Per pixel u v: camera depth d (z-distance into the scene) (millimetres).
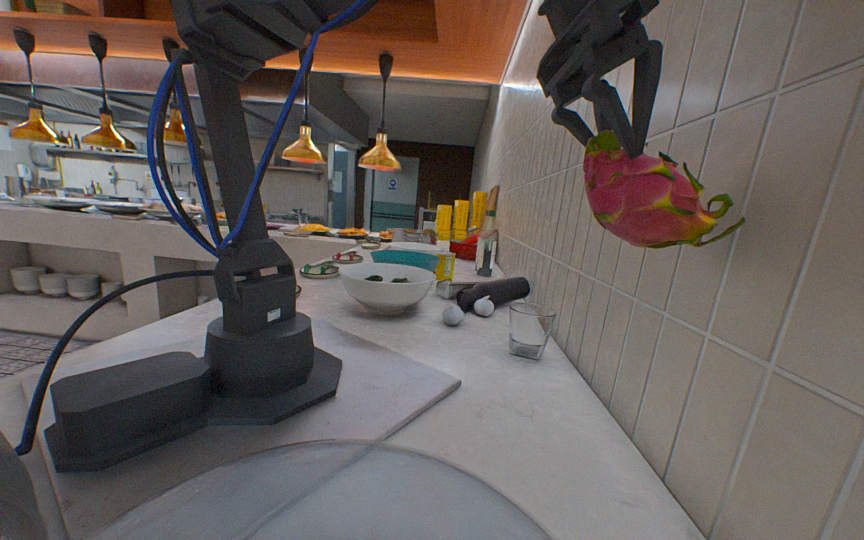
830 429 212
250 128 5046
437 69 2354
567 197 760
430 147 6500
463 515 293
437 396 459
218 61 386
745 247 287
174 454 319
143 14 2347
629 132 272
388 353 576
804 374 230
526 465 359
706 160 343
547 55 287
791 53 265
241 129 414
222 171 396
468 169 6533
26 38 2307
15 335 2408
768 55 284
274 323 443
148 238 2180
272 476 304
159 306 2287
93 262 2643
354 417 397
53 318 2364
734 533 270
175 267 2387
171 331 606
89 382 328
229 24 348
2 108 4971
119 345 538
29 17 2136
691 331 339
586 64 259
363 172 6690
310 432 365
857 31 220
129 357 486
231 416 366
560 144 857
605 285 537
